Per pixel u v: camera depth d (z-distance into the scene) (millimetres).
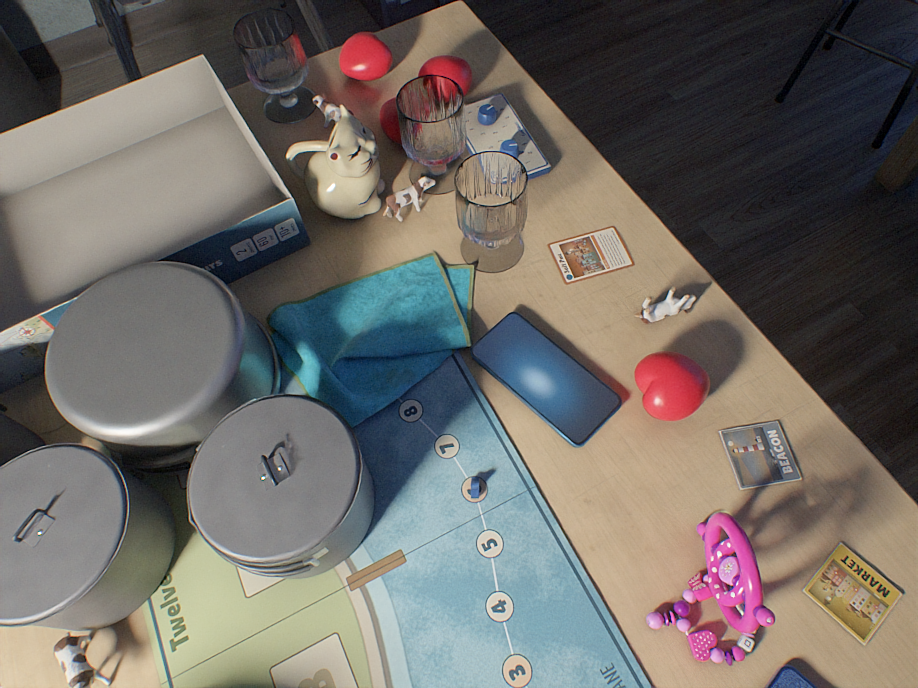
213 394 605
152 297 643
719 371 715
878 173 1768
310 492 560
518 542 635
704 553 626
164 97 886
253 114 934
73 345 622
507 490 660
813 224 1725
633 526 640
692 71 2018
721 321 745
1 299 796
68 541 548
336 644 599
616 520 644
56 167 881
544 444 684
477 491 654
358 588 621
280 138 910
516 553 630
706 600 606
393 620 606
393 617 607
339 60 982
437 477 669
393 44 994
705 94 1968
